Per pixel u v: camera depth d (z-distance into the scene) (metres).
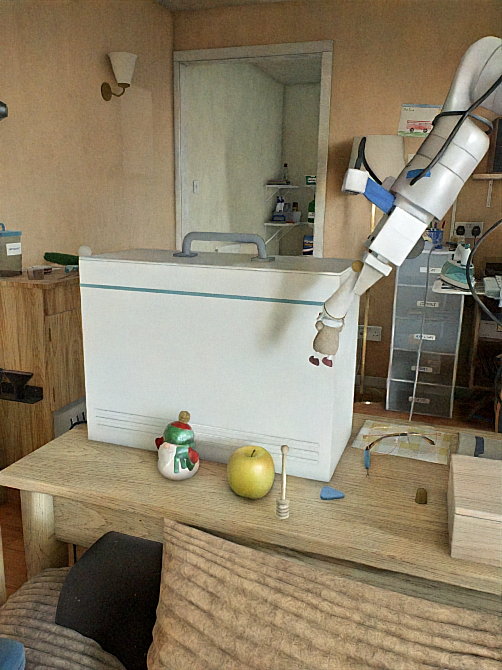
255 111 5.245
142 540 0.805
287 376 0.931
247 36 3.549
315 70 5.282
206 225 4.457
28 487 0.949
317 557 0.842
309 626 0.528
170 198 3.864
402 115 3.352
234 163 4.883
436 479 0.967
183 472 0.932
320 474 0.949
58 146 2.760
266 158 5.659
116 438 1.074
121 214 3.322
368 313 3.665
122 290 1.000
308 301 0.892
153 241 3.700
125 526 0.950
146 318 0.996
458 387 3.564
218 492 0.911
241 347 0.948
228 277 0.929
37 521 0.991
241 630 0.550
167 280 0.967
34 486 0.944
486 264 3.374
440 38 3.208
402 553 0.765
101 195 3.121
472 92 0.688
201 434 1.007
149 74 3.473
